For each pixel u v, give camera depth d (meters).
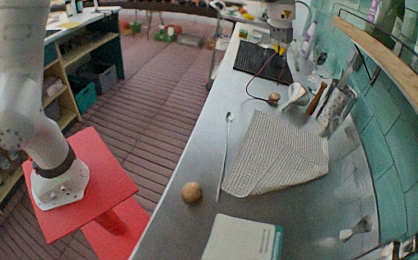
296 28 1.405
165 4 2.744
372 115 0.345
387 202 0.180
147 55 2.839
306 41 0.905
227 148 0.459
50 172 0.399
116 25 1.840
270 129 0.505
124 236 0.991
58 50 1.231
